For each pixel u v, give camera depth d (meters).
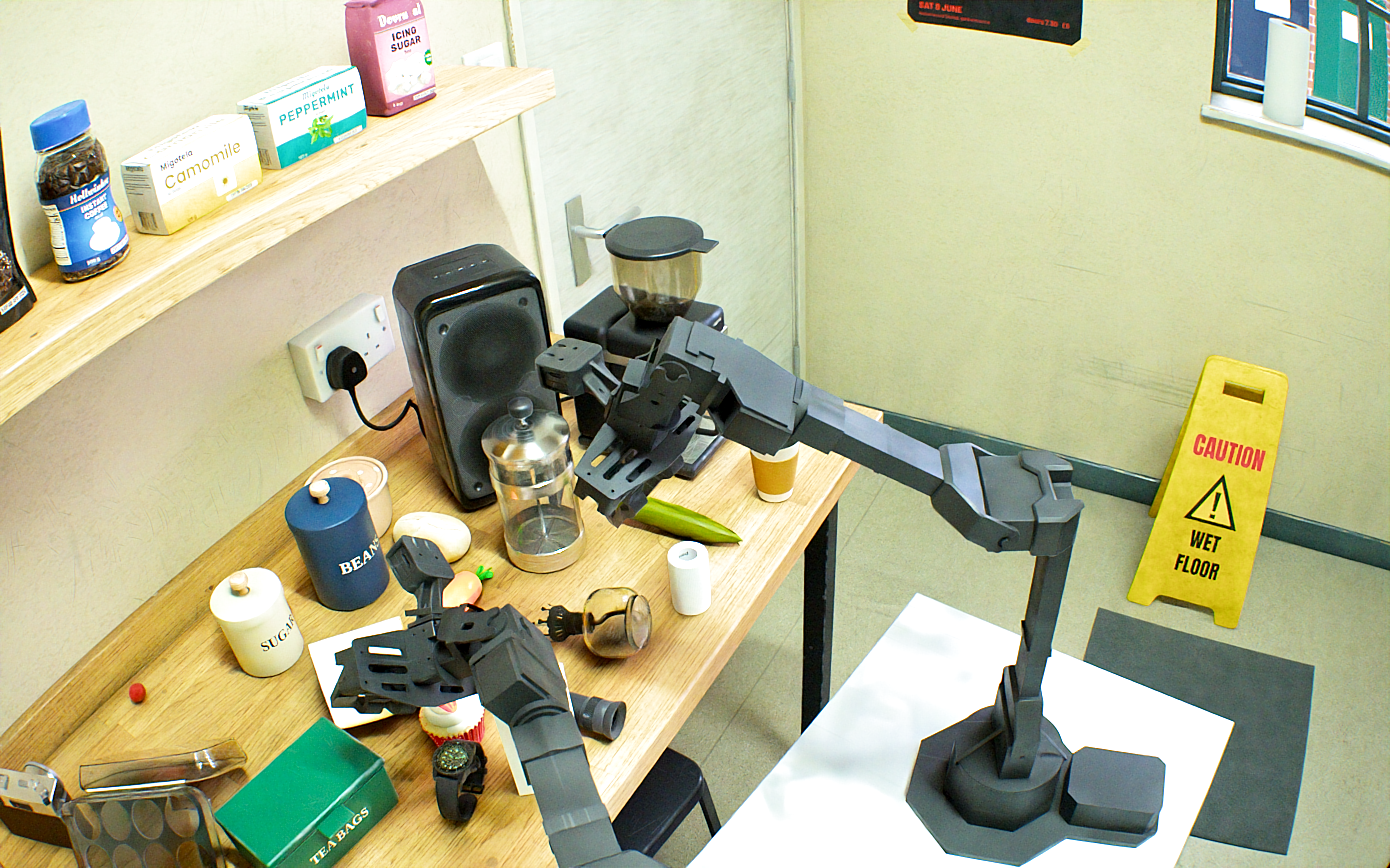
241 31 1.025
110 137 0.912
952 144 2.329
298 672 1.076
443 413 1.216
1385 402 2.025
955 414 2.745
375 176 1.030
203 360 1.110
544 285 1.678
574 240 1.730
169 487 1.102
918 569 2.436
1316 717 1.880
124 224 0.850
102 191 0.804
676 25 1.848
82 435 0.973
